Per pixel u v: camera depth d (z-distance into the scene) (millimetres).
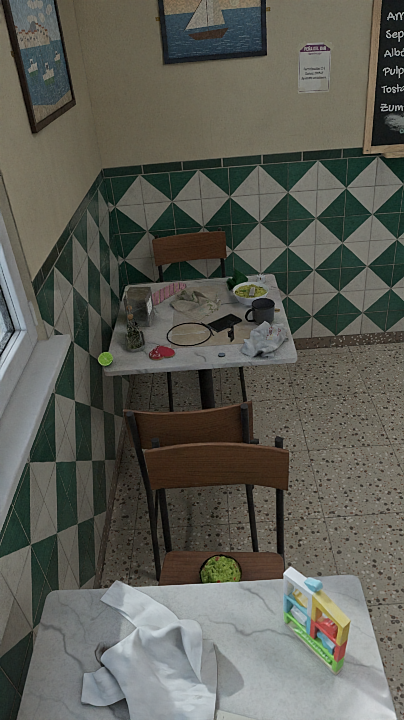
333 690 925
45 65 1687
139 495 2316
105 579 1976
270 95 2371
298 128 2455
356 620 1031
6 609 1148
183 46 2244
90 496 1925
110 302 2538
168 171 2566
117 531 2161
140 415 1504
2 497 1068
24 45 1492
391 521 2088
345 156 2530
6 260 1335
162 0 2136
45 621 1082
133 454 2537
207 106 2397
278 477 1385
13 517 1232
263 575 1450
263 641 1013
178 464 1404
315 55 2274
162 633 954
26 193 1476
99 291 2318
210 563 1435
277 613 1059
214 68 2305
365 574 1903
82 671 989
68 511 1653
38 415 1292
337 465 2369
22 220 1432
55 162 1776
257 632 1029
